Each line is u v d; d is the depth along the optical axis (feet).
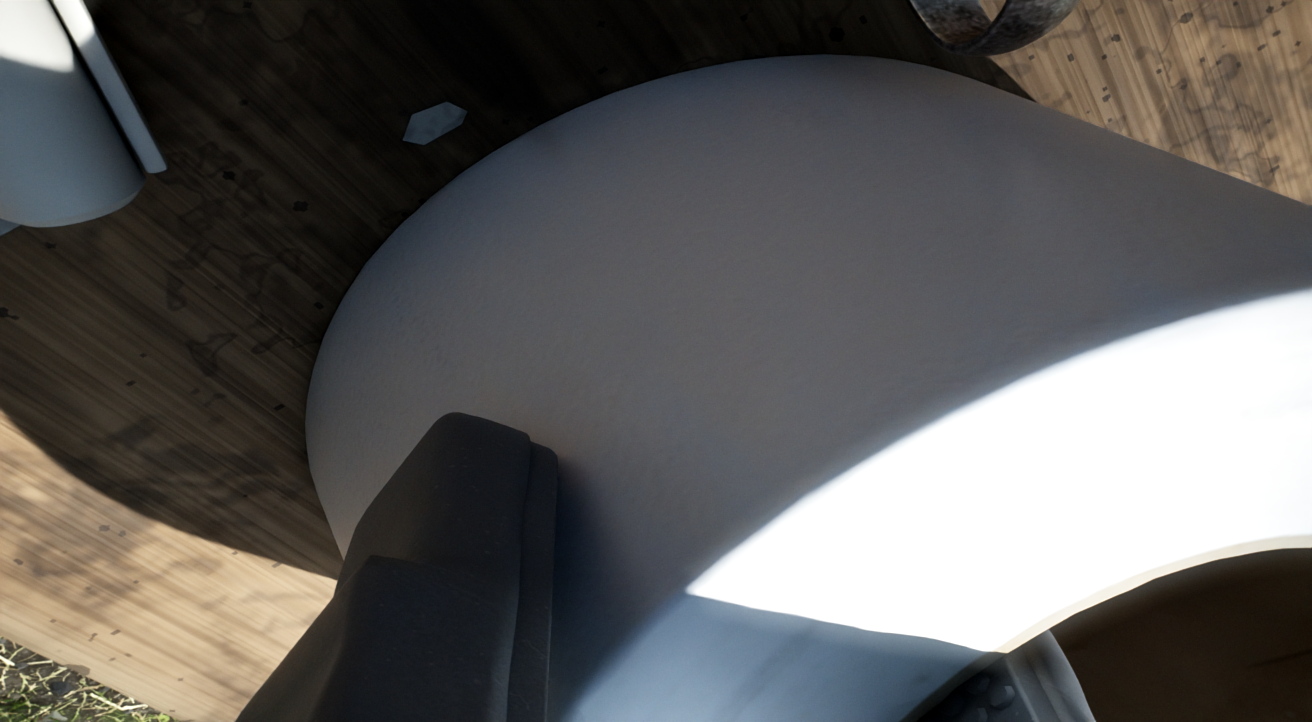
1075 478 0.381
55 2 0.483
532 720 0.286
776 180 0.496
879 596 0.384
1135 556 0.416
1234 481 0.411
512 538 0.349
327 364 0.632
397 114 0.594
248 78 0.561
